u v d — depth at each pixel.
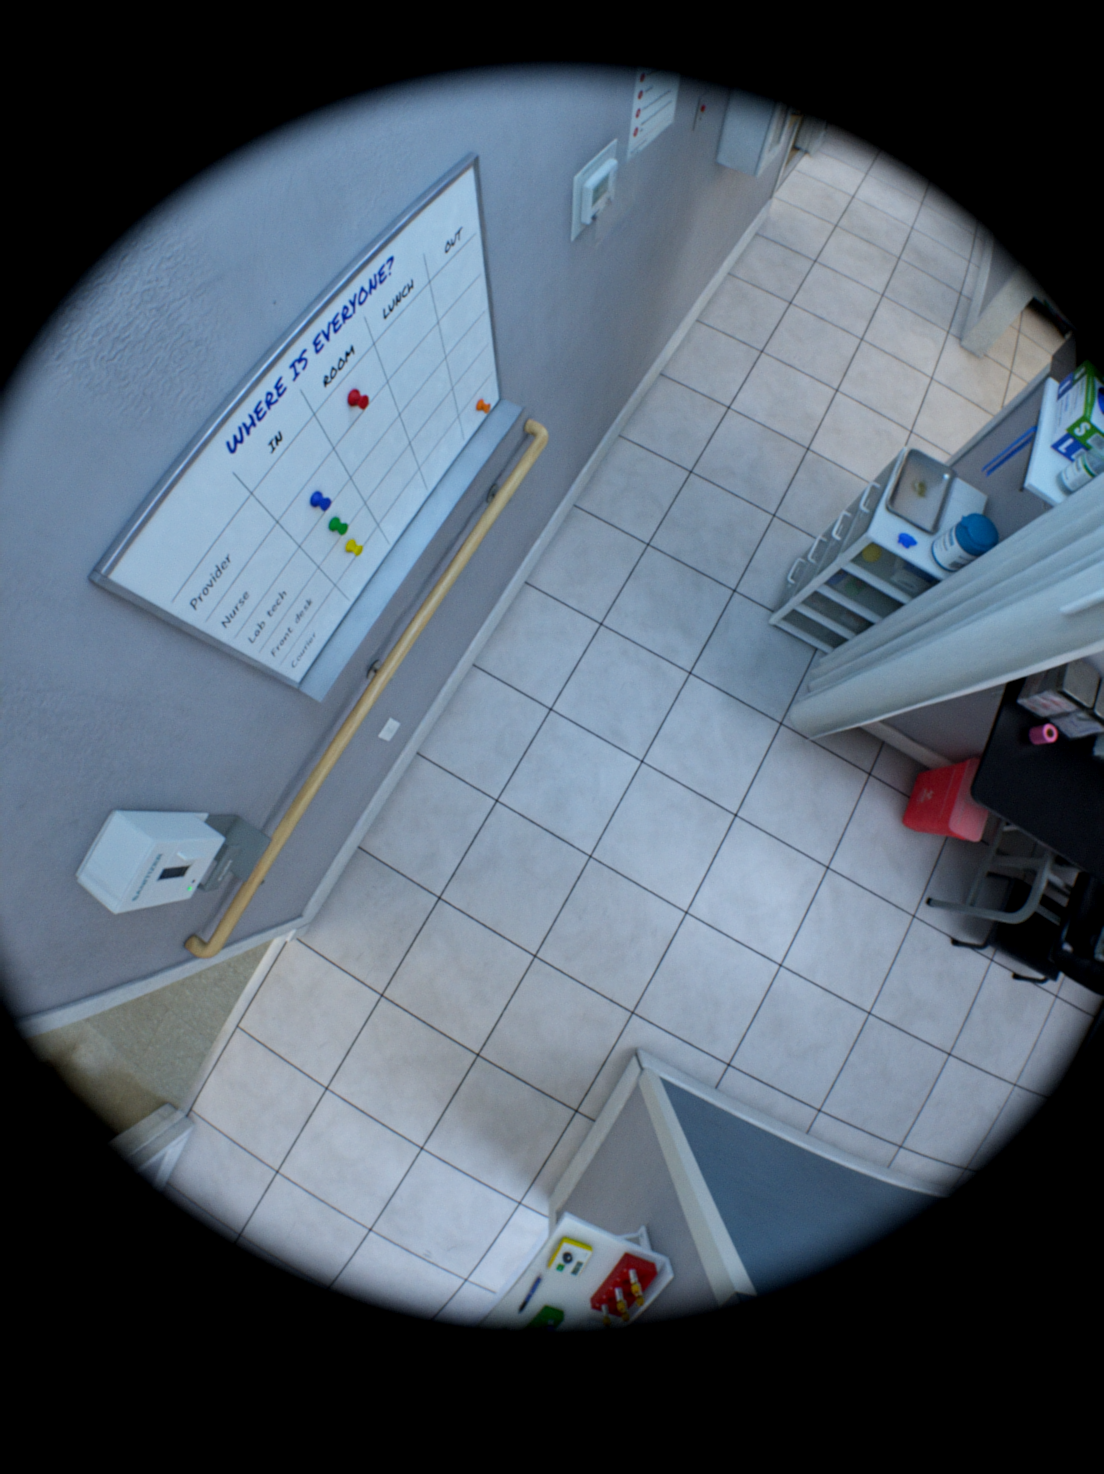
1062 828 1.292
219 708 0.943
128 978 1.052
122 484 0.562
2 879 0.631
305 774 1.409
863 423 2.583
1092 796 1.309
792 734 2.259
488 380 1.180
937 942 2.090
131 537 0.593
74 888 0.787
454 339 0.979
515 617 2.343
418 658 1.730
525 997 2.037
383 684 1.367
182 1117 1.884
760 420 2.569
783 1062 1.994
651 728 2.255
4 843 0.616
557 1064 1.987
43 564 0.518
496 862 2.137
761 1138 1.715
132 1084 1.915
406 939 2.073
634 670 2.304
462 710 2.258
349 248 0.660
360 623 1.161
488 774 2.206
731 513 2.461
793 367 2.643
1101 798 1.308
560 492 2.215
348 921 2.082
